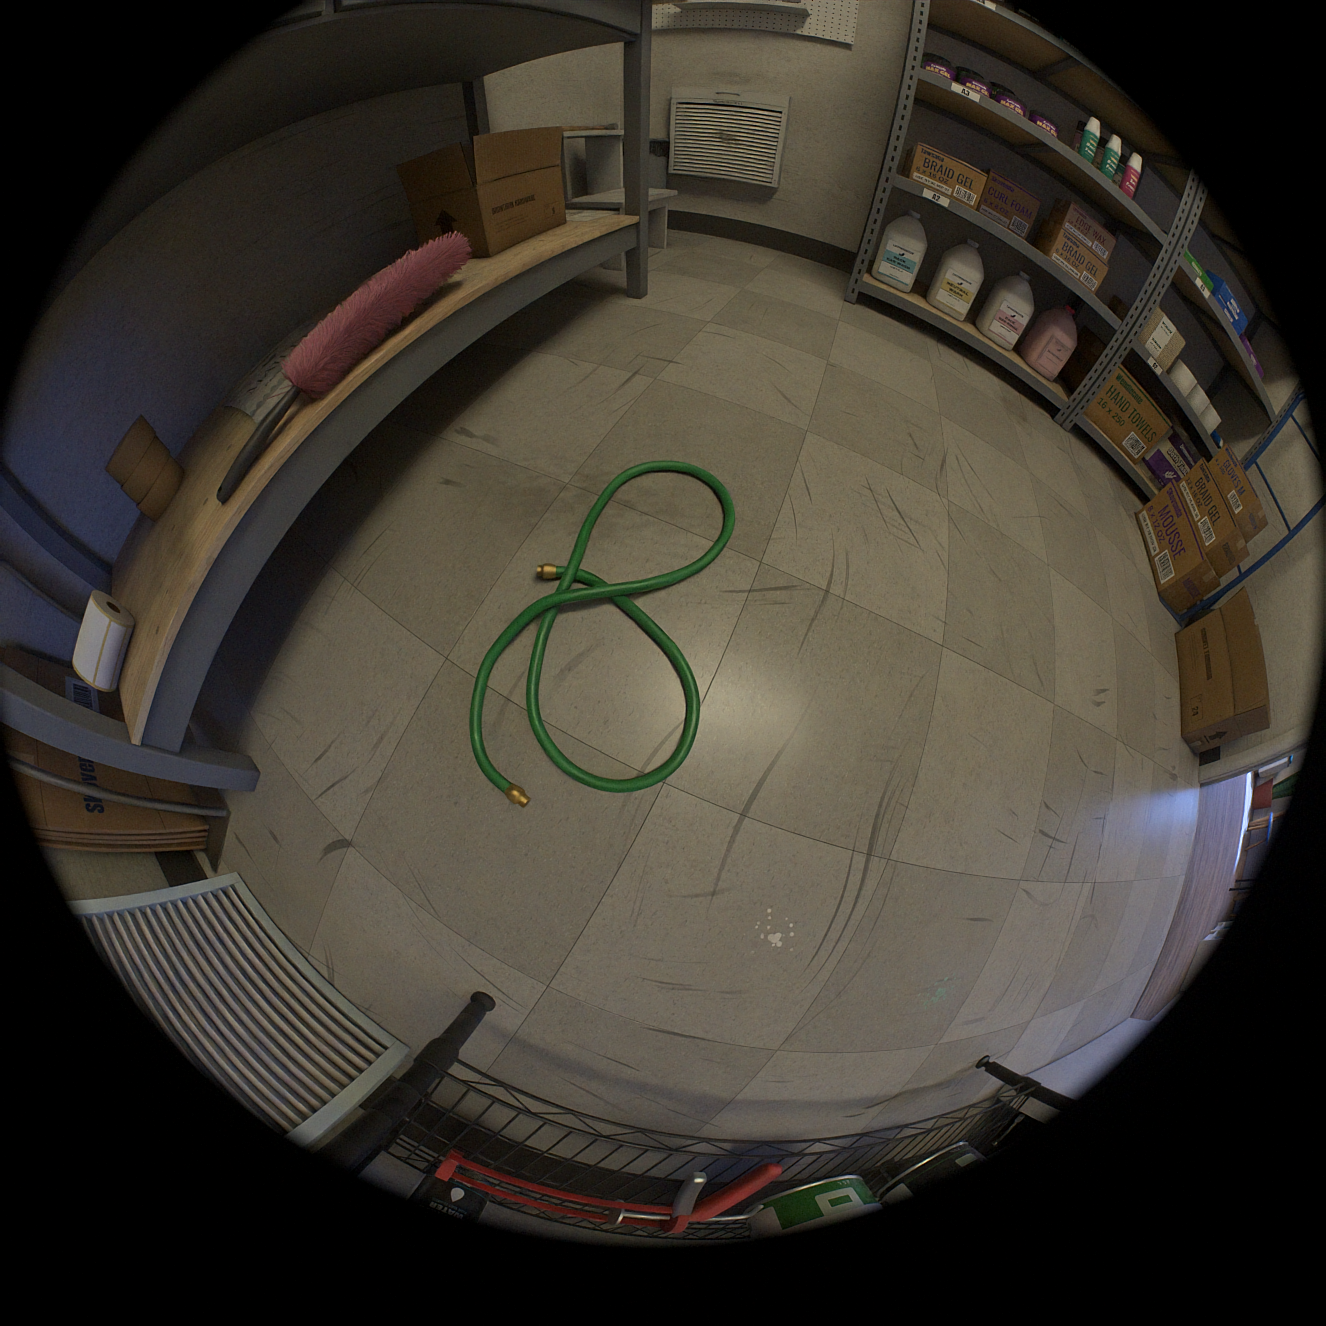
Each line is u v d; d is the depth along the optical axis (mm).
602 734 403
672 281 942
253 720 360
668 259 1054
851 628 463
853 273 868
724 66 512
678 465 560
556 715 410
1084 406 671
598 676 433
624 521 530
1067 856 263
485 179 377
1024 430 733
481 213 425
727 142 826
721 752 395
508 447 597
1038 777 343
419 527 523
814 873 325
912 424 669
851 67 346
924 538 533
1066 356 644
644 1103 151
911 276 809
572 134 587
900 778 371
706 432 616
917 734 396
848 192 848
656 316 817
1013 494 601
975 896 276
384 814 336
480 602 470
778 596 482
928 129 442
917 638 456
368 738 378
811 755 391
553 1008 237
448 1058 111
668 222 1275
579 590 442
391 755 373
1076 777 327
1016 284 608
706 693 427
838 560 509
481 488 556
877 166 692
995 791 346
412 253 325
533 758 387
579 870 330
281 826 295
